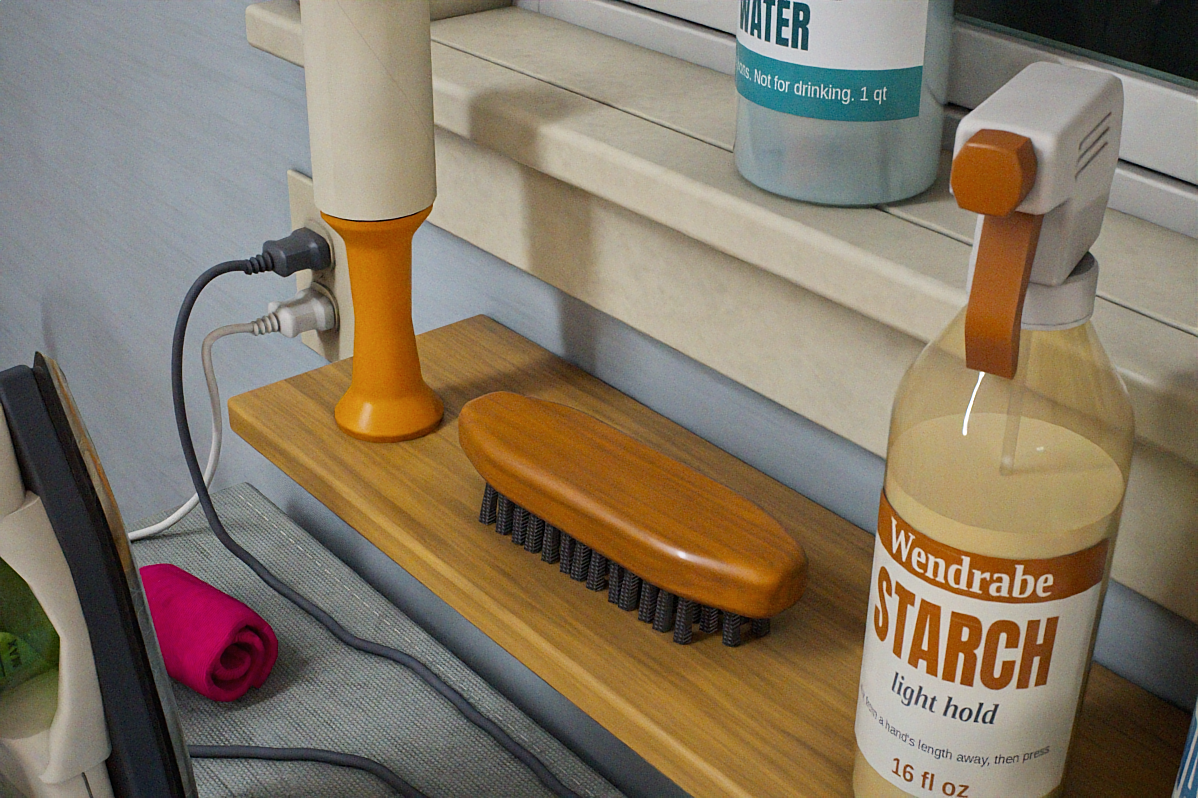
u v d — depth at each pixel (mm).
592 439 621
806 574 556
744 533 562
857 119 563
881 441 604
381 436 700
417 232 854
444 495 664
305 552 993
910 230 564
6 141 1370
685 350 682
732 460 689
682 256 665
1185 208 562
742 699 547
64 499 585
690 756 522
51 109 1253
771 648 572
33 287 1428
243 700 865
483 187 767
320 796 798
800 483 669
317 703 863
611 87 711
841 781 509
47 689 623
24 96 1297
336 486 673
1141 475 512
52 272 1370
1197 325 497
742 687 553
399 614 936
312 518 1079
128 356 1275
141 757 617
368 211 649
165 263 1152
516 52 761
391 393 701
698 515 573
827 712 540
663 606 576
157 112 1083
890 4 544
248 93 964
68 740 597
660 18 759
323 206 657
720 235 600
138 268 1199
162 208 1126
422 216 665
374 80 623
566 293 762
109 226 1223
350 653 903
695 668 562
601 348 753
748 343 648
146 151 1119
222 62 980
